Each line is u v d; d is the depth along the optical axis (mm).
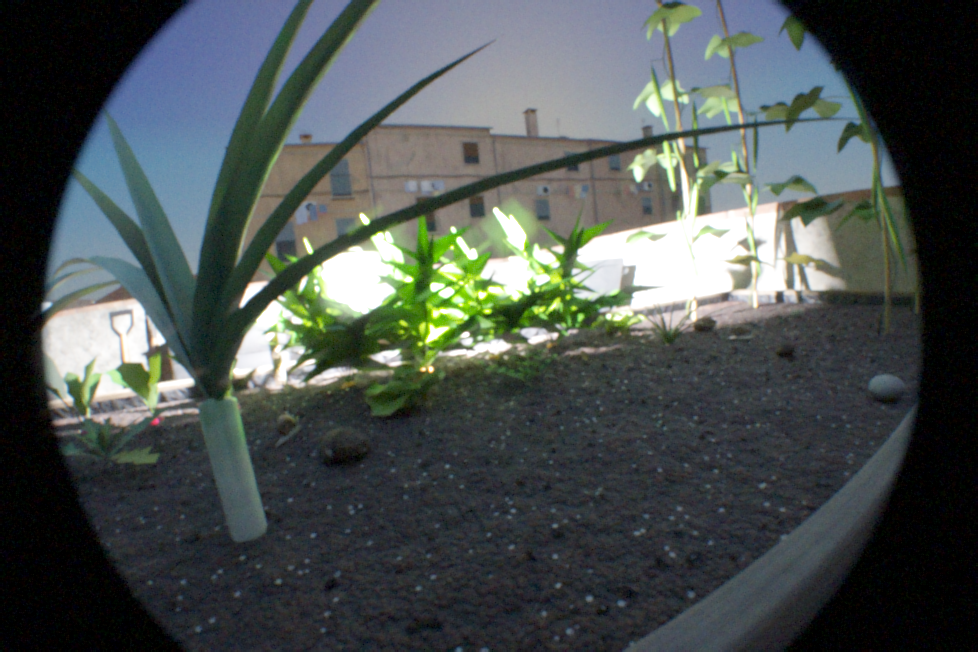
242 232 205
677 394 403
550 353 704
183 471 335
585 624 146
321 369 567
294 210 196
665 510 216
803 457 239
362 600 171
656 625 140
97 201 219
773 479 225
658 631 106
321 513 254
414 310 611
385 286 2433
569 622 149
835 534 125
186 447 394
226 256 200
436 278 582
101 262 292
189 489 295
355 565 197
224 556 206
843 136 660
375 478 293
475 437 365
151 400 502
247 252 197
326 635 149
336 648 142
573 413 391
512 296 694
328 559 204
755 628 98
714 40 971
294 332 594
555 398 447
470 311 617
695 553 173
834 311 777
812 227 945
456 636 148
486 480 277
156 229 227
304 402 543
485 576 182
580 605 157
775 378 409
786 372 428
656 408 378
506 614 158
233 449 220
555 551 195
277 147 188
